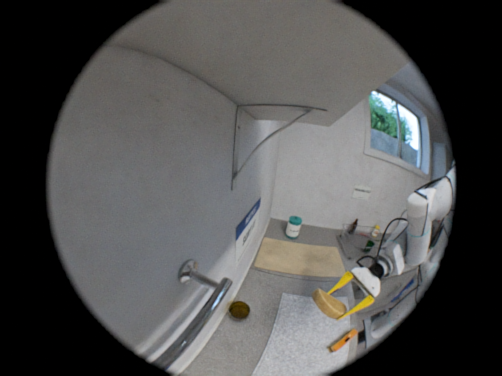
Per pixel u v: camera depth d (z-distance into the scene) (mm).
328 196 958
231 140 243
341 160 856
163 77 74
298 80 111
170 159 119
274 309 358
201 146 164
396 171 644
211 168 197
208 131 171
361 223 884
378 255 193
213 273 246
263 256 688
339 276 481
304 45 51
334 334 157
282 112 251
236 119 239
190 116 130
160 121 94
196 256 183
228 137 229
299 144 947
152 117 84
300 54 64
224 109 195
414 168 504
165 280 113
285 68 92
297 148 960
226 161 240
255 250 736
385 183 723
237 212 341
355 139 767
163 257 116
